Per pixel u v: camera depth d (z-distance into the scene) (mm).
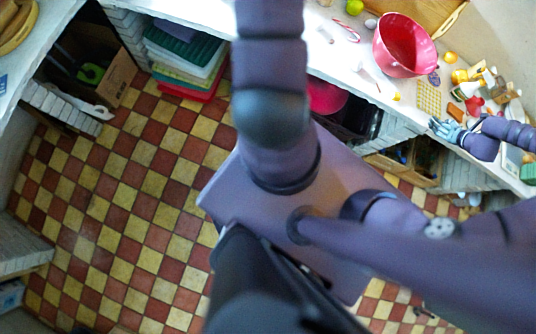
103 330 1152
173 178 1413
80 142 1344
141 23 1104
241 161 492
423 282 132
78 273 1196
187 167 1438
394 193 535
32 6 637
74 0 719
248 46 250
